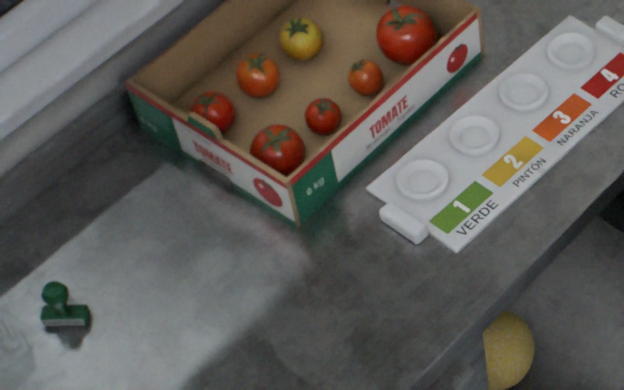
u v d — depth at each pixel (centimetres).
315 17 236.0
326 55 231.4
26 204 215.1
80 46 208.1
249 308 205.1
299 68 229.8
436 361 201.0
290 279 207.9
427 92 223.6
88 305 205.5
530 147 220.3
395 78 228.6
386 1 237.3
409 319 204.1
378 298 206.0
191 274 208.4
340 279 207.9
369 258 209.9
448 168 218.1
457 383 204.2
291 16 236.2
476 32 226.8
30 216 214.2
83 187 217.2
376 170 219.0
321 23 235.3
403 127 222.9
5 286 207.3
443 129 222.4
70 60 206.6
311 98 226.3
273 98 226.3
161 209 214.9
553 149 220.1
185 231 212.7
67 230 212.8
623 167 219.2
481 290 206.8
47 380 198.6
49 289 198.2
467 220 212.7
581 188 217.0
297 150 214.4
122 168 219.3
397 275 208.3
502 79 228.1
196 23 227.5
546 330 288.0
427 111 225.5
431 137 221.5
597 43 232.3
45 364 200.0
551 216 214.1
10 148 209.7
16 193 212.5
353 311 204.8
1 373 199.2
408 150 221.1
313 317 204.3
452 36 221.8
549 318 289.6
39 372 199.3
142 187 217.2
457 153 219.7
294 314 204.6
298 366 199.8
